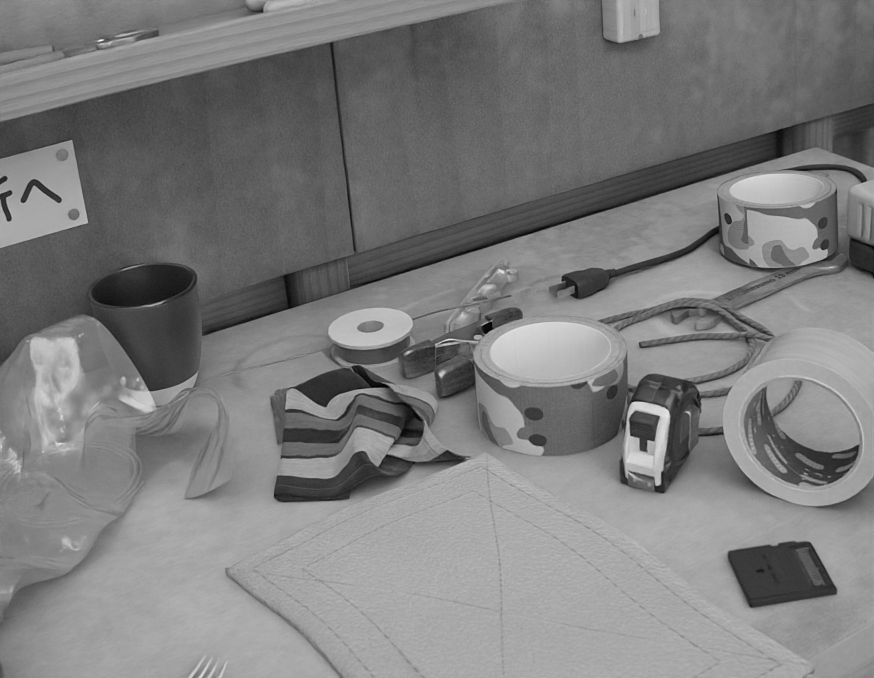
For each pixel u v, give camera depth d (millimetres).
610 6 1207
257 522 869
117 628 777
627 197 1398
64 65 848
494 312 1065
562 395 893
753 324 1056
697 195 1323
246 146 1090
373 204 1172
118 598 804
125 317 968
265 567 815
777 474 839
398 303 1153
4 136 982
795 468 847
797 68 1378
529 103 1219
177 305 979
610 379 905
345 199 1156
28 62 871
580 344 975
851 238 1140
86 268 1055
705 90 1323
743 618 741
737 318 1076
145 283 1041
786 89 1380
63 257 1041
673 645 719
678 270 1168
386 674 718
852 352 805
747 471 846
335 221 1159
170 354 991
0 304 1027
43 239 1027
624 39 1214
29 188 1006
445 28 1146
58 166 1012
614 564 790
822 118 1441
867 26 1412
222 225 1104
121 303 1037
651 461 855
